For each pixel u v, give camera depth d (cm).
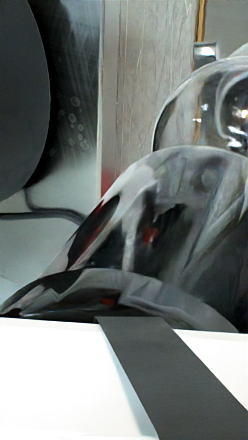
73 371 12.5
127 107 56.4
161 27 56.6
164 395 9.9
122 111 56.0
